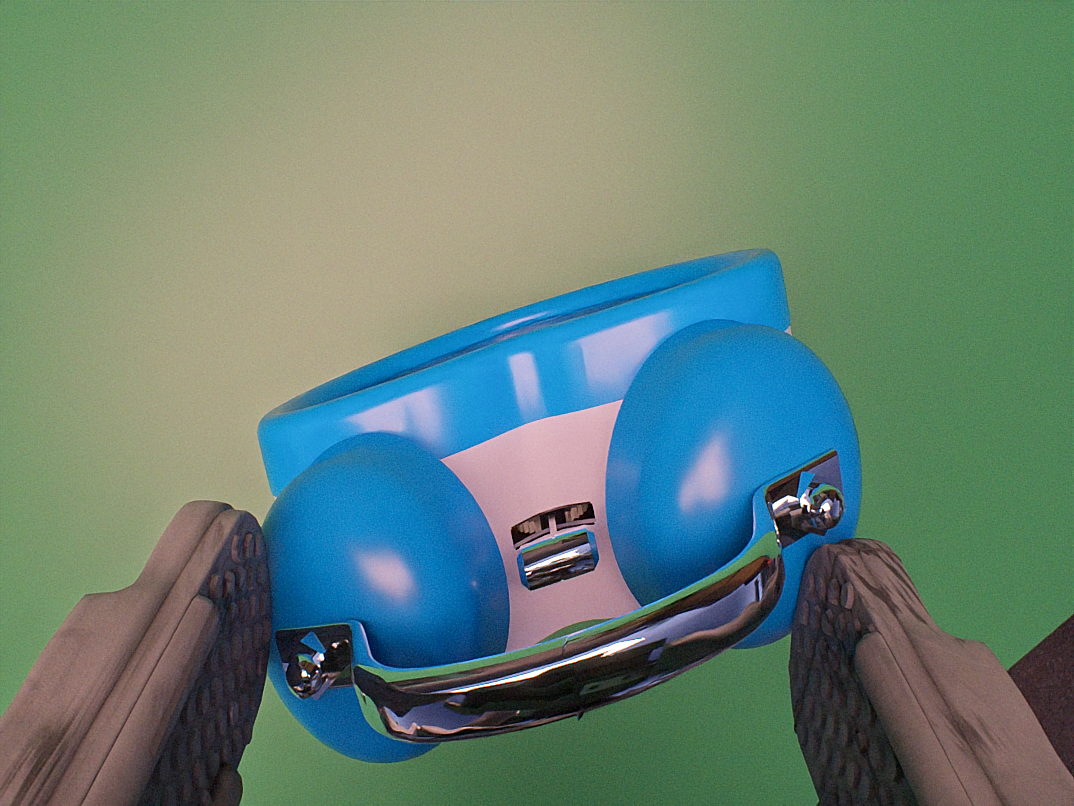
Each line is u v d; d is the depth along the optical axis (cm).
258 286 24.7
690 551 11.6
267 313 24.8
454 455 14.0
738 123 24.4
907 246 25.0
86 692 7.3
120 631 8.1
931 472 26.0
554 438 14.5
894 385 25.6
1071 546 26.5
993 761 7.2
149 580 9.0
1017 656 27.0
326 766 26.8
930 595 26.5
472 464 14.1
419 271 24.8
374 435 13.4
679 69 24.2
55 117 23.8
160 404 25.1
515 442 14.5
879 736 9.0
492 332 23.6
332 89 24.0
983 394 25.7
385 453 12.8
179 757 8.3
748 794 27.3
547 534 14.8
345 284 24.8
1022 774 7.0
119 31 23.5
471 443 14.1
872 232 24.9
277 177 24.3
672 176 24.6
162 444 25.2
